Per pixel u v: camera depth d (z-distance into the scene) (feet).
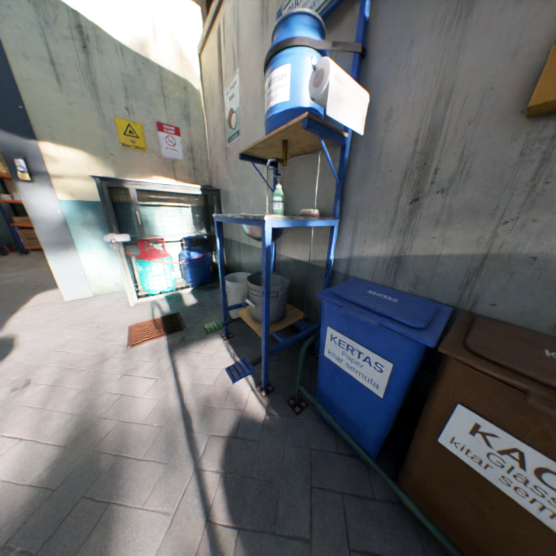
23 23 3.746
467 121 1.587
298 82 2.043
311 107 2.155
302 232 3.454
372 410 1.739
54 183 4.579
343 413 2.072
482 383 1.055
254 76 3.743
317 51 1.993
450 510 1.356
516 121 1.393
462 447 1.197
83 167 4.798
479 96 1.511
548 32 1.232
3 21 3.615
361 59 2.056
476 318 1.450
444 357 1.228
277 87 2.119
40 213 4.567
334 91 1.643
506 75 1.391
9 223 10.297
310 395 2.296
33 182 4.369
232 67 4.321
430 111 1.760
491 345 1.138
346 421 2.063
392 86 1.960
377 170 2.227
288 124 2.038
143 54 4.878
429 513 1.498
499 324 1.369
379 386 1.606
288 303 3.941
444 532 1.430
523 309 1.529
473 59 1.501
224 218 2.767
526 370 0.959
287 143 2.434
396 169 2.068
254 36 3.528
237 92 4.339
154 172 5.726
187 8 5.140
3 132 3.945
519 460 0.992
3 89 3.807
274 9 3.028
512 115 1.402
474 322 1.394
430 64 1.703
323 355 2.119
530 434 0.946
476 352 1.100
